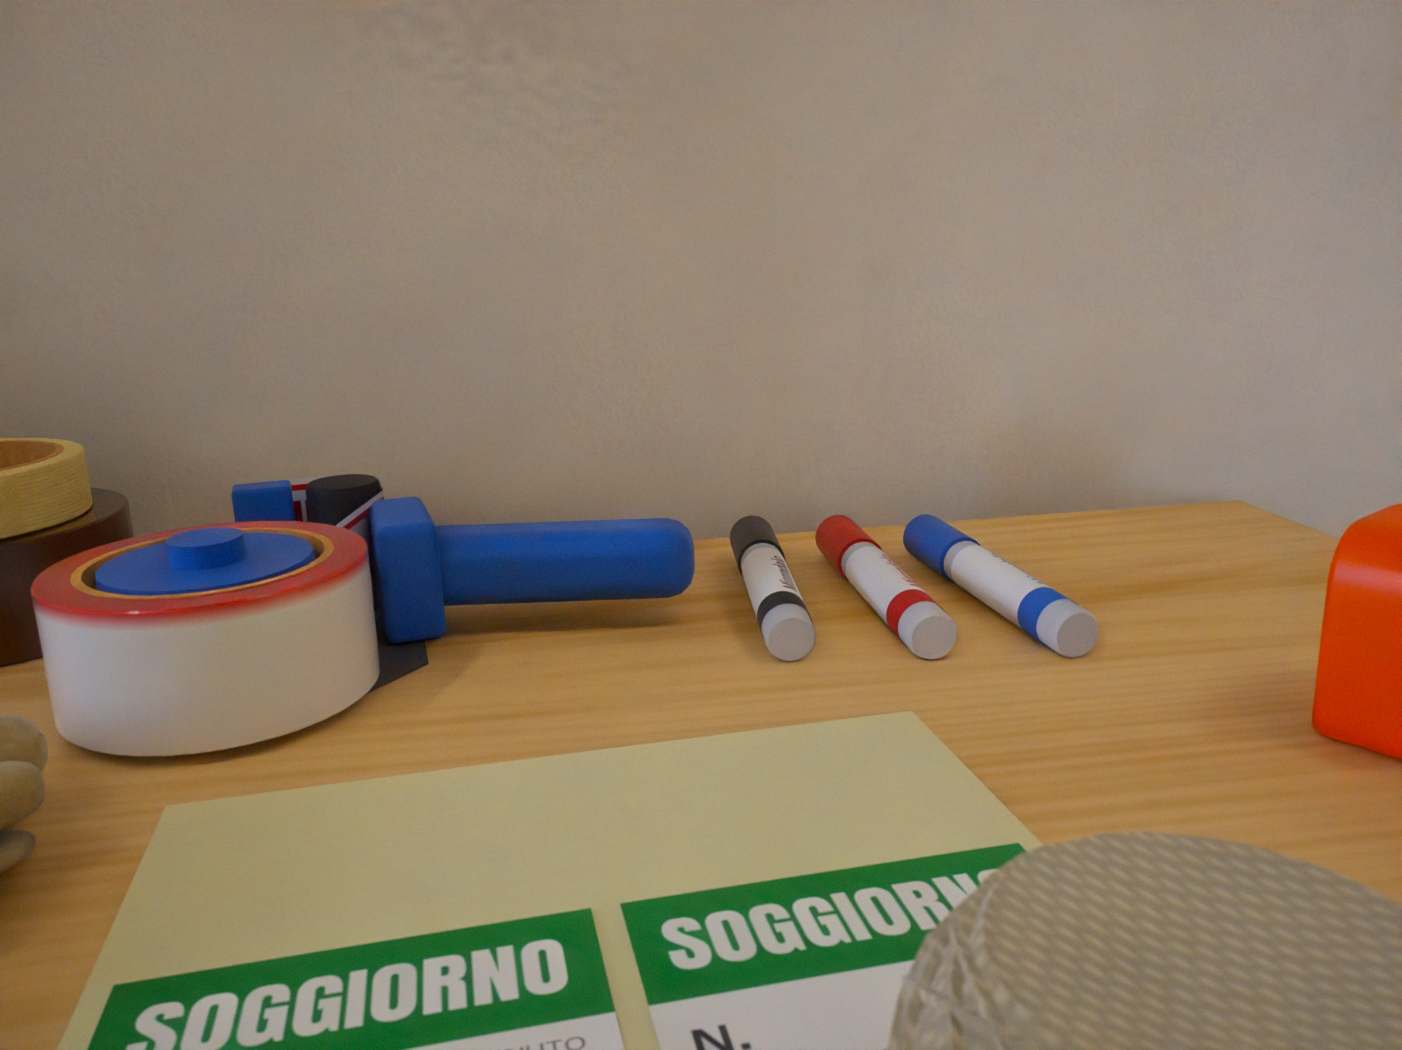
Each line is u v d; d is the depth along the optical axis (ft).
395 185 1.834
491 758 1.195
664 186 1.904
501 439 1.962
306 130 1.792
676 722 1.266
